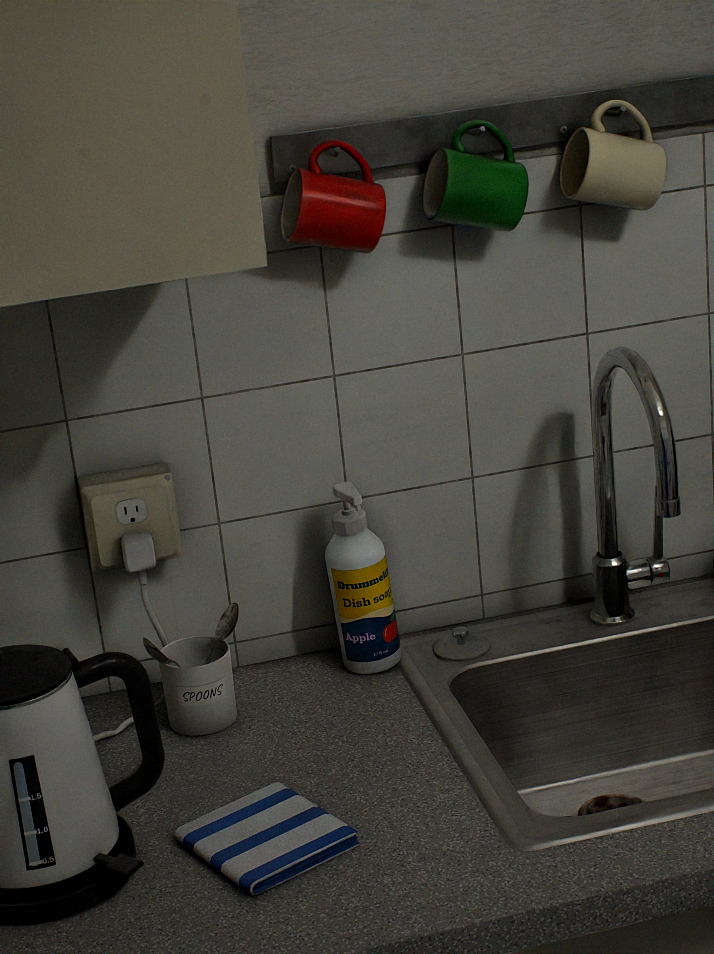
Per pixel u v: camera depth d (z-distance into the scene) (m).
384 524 2.126
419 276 2.038
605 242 2.078
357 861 1.729
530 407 2.122
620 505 2.193
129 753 1.972
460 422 2.107
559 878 1.669
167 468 2.014
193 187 1.628
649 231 2.086
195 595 2.098
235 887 1.708
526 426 2.129
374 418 2.080
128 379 1.996
